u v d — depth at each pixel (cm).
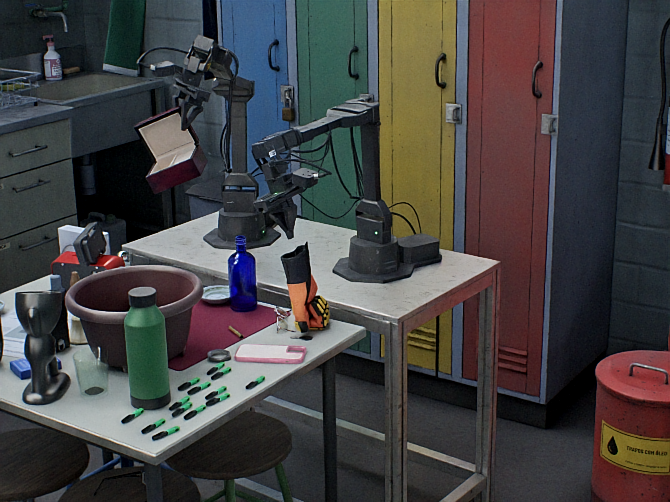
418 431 371.0
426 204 370.2
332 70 376.7
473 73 347.2
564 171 345.9
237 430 278.6
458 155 358.1
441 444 362.4
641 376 309.3
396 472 276.5
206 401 229.1
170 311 235.8
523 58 336.4
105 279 256.3
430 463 327.9
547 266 350.9
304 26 378.2
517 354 366.1
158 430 217.5
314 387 404.0
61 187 443.2
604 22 353.2
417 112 362.5
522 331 362.6
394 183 375.1
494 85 344.3
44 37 487.2
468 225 363.2
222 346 254.7
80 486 254.3
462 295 286.1
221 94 305.7
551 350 361.6
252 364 245.7
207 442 273.0
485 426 311.7
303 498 332.9
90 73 509.0
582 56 342.9
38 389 229.2
